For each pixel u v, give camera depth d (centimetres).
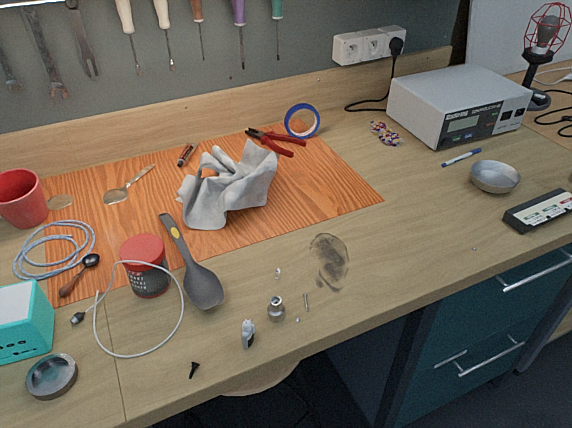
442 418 149.4
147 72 104.8
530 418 149.1
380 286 79.3
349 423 148.3
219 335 71.6
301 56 120.2
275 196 99.7
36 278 80.8
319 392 156.8
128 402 63.1
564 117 126.1
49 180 105.3
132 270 72.0
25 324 63.9
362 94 135.4
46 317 70.5
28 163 103.9
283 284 79.9
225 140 119.0
